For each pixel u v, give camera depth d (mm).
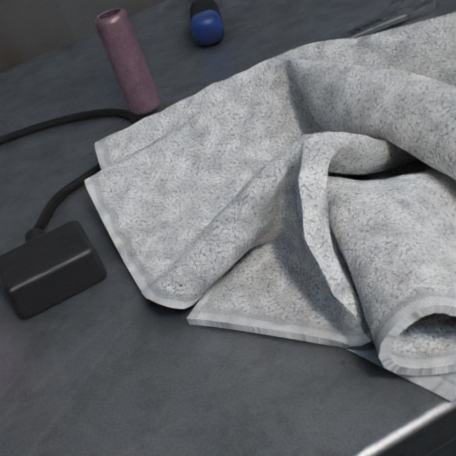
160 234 393
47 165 527
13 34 752
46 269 368
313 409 273
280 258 342
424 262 266
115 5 780
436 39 382
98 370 327
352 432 260
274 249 349
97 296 374
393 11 552
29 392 329
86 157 518
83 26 776
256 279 339
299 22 613
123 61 516
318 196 294
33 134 583
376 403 267
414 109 318
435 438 261
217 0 732
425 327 281
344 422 265
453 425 263
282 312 315
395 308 256
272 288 330
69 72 684
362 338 281
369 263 277
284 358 299
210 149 420
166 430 286
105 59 685
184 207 402
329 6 622
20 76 717
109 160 455
